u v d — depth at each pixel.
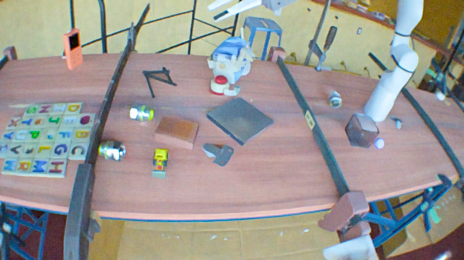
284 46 3.030
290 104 0.858
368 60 3.328
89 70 0.800
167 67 0.887
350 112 0.906
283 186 0.606
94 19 2.338
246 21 2.369
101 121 0.594
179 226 1.525
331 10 2.709
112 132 0.622
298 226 1.678
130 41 0.896
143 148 0.608
